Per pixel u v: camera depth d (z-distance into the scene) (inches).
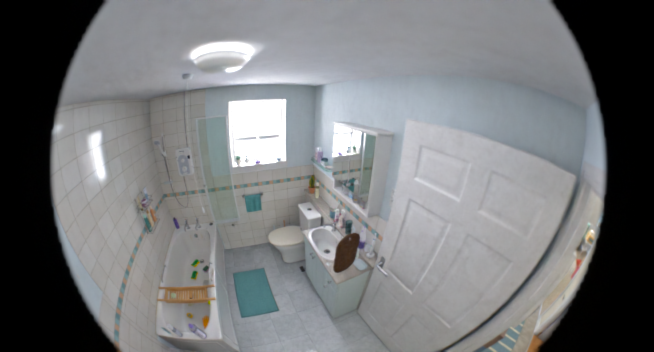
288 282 76.25
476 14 6.63
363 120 57.58
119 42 4.68
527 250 12.24
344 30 17.57
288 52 27.57
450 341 20.71
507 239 16.36
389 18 12.82
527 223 13.29
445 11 8.43
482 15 6.28
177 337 20.40
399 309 39.35
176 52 15.80
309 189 97.19
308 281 78.17
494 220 19.20
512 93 16.88
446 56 18.93
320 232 72.16
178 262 57.56
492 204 19.77
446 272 27.37
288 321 55.05
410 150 35.50
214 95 65.61
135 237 31.65
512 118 18.13
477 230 22.09
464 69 21.48
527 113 14.96
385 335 43.82
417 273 34.55
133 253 27.32
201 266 67.64
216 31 13.99
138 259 29.00
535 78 9.46
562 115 7.71
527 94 13.97
